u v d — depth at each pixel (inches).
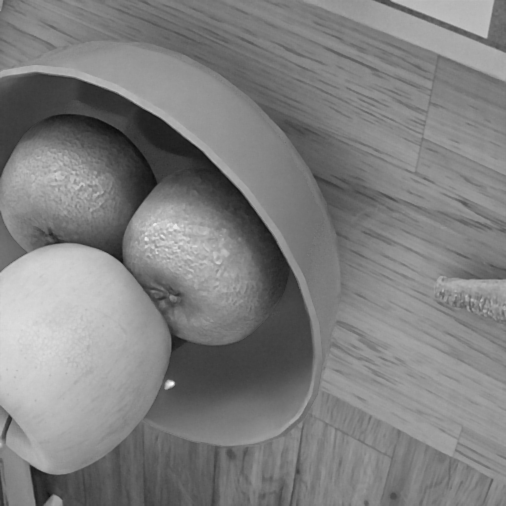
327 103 16.92
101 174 17.10
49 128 17.47
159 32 17.88
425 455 70.38
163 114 15.11
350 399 20.83
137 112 18.83
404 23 14.78
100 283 16.31
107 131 17.49
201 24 17.31
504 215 16.37
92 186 17.02
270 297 16.71
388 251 18.07
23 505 97.77
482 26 14.16
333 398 71.87
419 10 14.53
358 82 16.37
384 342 19.41
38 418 15.79
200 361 20.33
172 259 16.19
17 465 93.38
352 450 74.11
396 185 17.16
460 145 16.05
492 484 68.59
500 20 13.96
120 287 16.43
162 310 17.06
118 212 17.25
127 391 16.33
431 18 14.50
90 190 17.01
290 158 16.23
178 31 17.65
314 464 77.39
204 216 16.16
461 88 15.46
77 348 15.87
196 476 86.80
